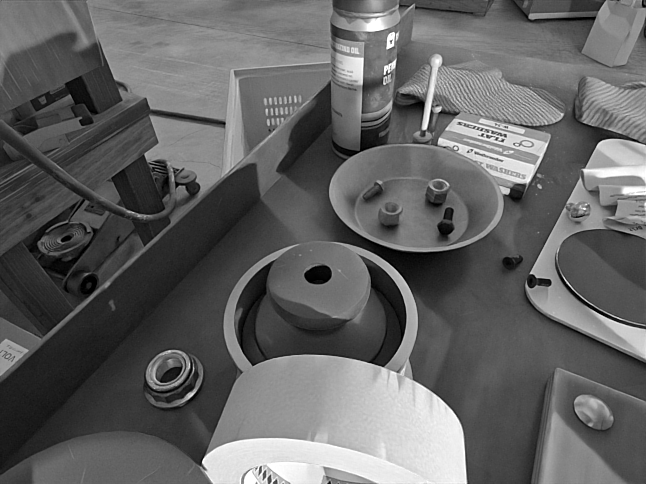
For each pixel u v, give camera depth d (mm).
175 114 2276
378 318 240
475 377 287
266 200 426
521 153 398
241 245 383
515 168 397
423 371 291
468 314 323
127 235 1603
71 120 1002
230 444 163
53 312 1208
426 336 310
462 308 327
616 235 362
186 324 325
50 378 267
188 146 2080
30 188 996
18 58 891
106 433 186
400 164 424
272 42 2992
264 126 1730
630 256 345
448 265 358
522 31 2977
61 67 969
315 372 169
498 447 256
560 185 428
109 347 304
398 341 244
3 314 1401
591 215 389
